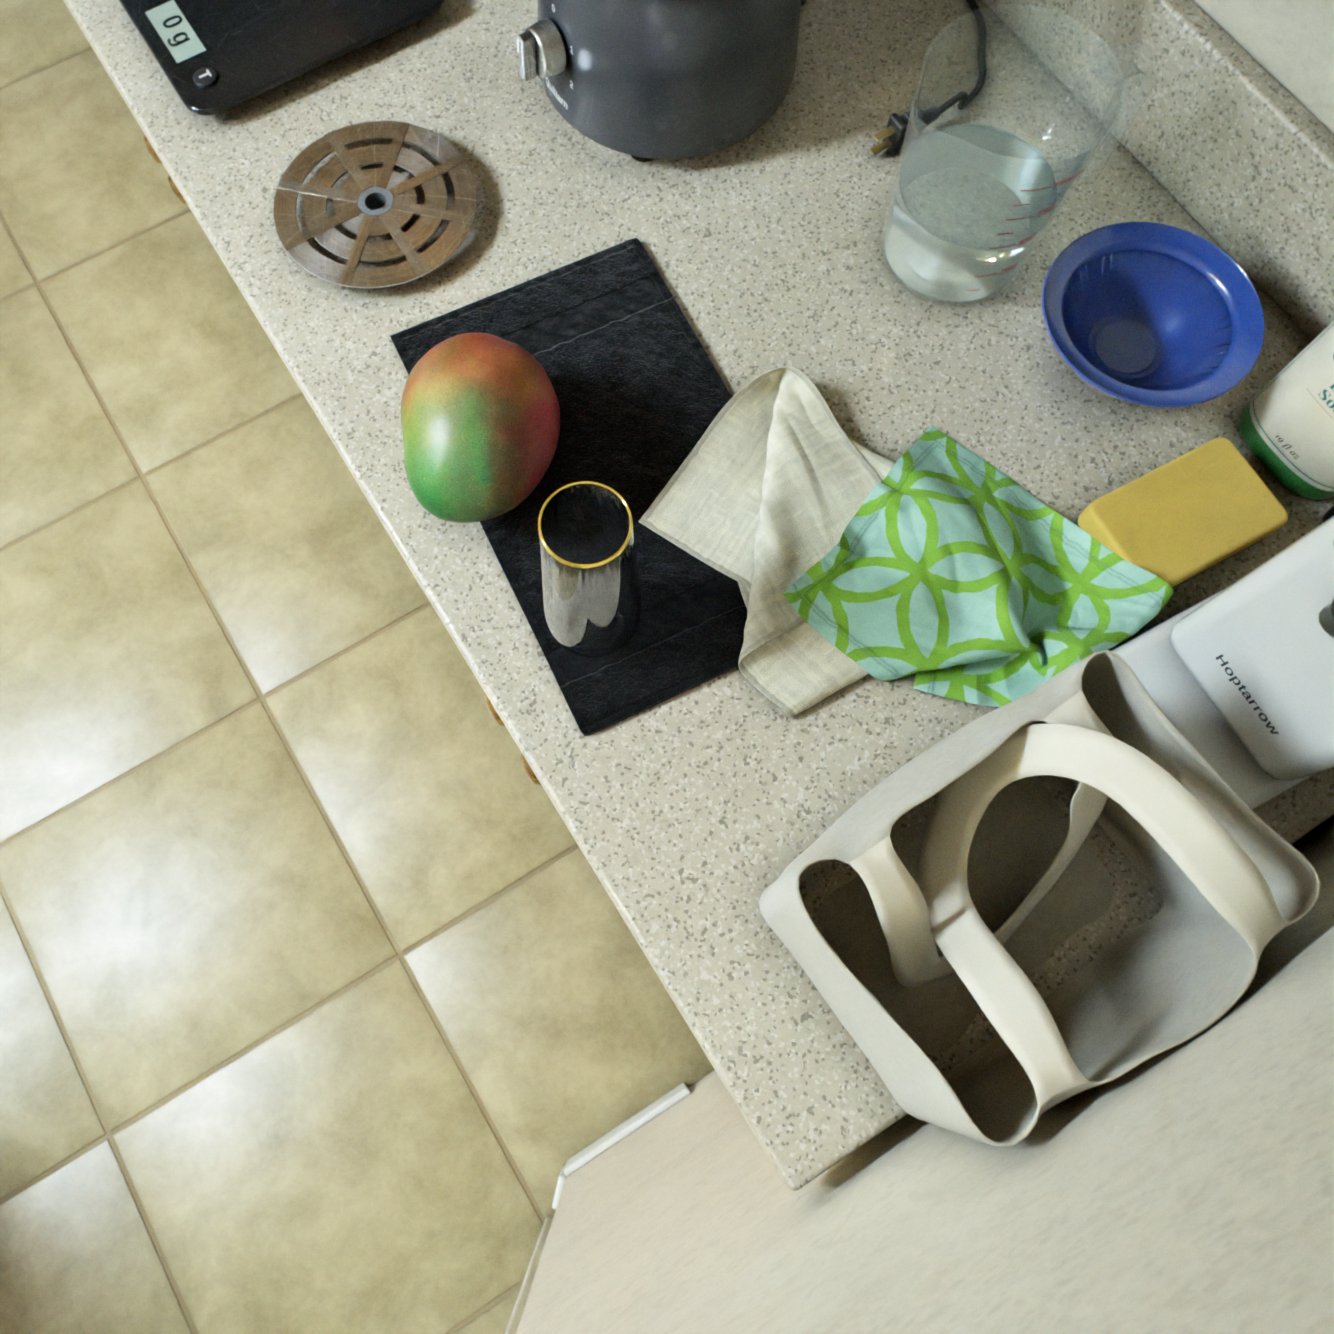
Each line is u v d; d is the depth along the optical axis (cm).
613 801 63.3
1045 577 66.7
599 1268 74.7
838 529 67.1
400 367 72.7
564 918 150.5
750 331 73.3
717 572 67.3
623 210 76.5
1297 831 62.4
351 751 158.2
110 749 158.7
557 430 65.6
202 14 80.2
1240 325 66.4
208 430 175.2
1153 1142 39.3
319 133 78.9
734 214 76.3
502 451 62.0
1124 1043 50.9
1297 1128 33.8
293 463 173.1
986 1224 41.5
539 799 155.7
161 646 163.6
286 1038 145.9
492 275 74.9
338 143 76.9
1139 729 53.3
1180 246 68.1
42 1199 140.0
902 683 65.4
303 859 153.4
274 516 170.2
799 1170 57.1
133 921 150.9
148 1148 141.8
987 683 65.0
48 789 156.9
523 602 66.8
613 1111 142.6
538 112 79.3
